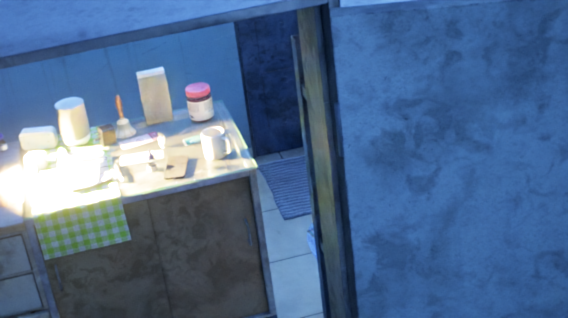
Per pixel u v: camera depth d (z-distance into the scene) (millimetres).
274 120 5299
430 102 1395
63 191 3329
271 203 4931
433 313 1579
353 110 1407
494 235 1500
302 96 2086
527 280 1538
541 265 1523
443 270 1536
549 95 1380
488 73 1369
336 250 1646
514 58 1356
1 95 4855
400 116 1408
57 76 4884
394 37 1350
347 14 1339
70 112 3526
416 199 1475
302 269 4389
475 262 1526
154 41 4930
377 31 1347
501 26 1334
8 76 4821
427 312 1578
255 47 5085
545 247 1506
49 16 1287
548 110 1392
